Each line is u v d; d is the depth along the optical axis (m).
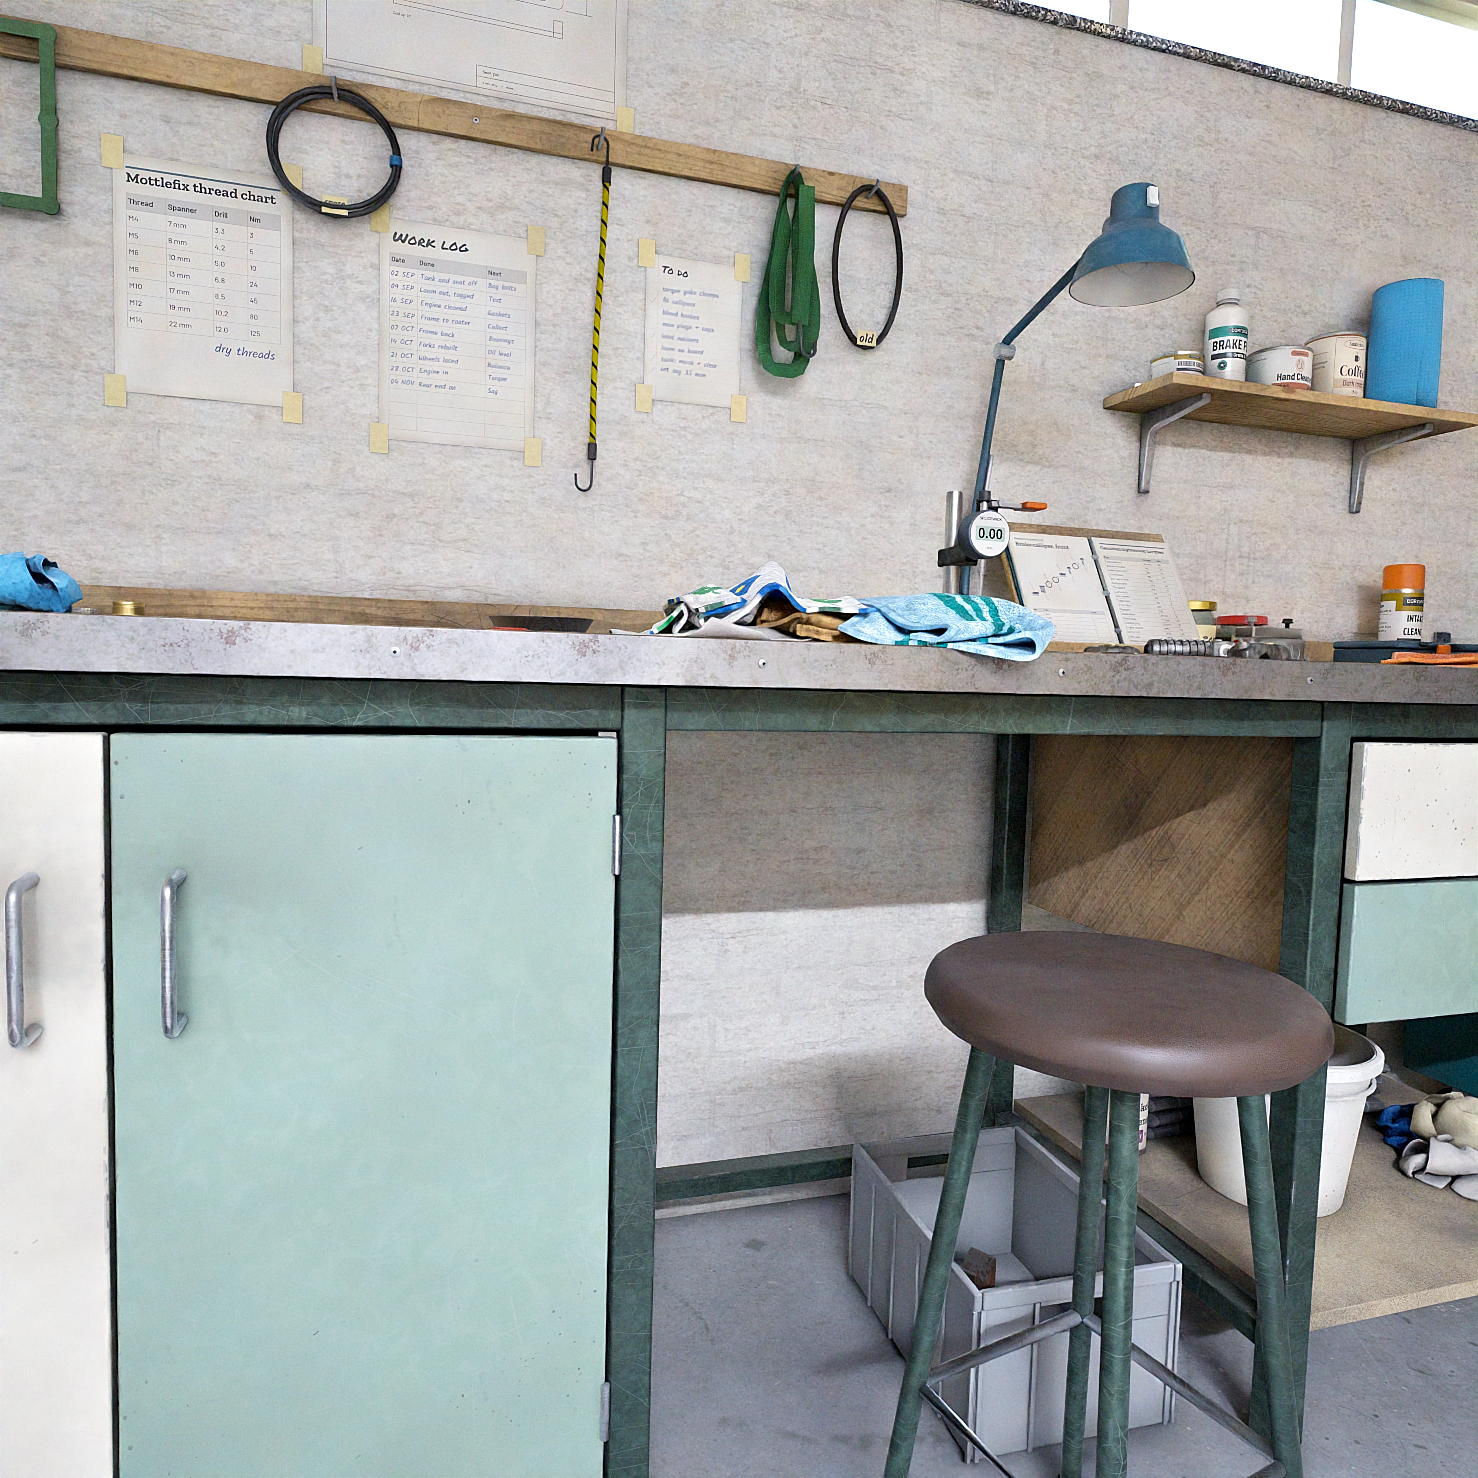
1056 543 1.578
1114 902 1.450
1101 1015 0.732
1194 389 1.584
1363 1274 1.212
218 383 1.313
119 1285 0.747
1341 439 1.872
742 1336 1.307
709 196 1.489
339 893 0.773
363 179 1.349
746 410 1.529
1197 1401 0.888
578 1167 0.845
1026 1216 1.465
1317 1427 1.175
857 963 1.653
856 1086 1.668
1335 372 1.696
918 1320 0.893
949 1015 0.788
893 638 0.914
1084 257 1.245
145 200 1.274
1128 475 1.740
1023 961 0.861
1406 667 1.035
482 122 1.375
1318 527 1.871
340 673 0.731
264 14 1.301
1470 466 1.972
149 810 0.730
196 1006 0.749
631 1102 0.865
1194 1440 1.149
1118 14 1.832
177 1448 0.767
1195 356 1.603
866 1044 1.668
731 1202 1.616
